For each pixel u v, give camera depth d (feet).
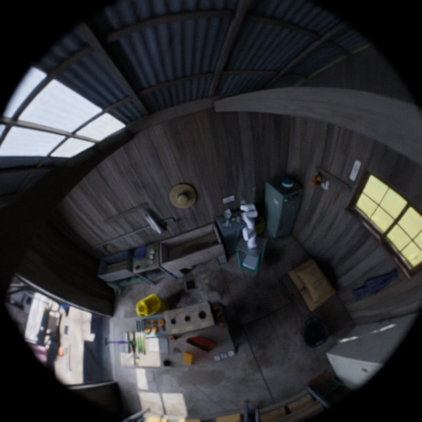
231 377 3.458
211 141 5.229
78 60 0.684
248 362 3.959
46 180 0.832
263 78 3.474
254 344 4.642
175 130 4.538
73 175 1.331
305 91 1.076
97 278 6.923
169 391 2.869
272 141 5.954
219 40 1.551
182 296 7.392
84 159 1.616
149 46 1.271
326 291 4.572
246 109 2.550
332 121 0.976
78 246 6.208
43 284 2.781
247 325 5.503
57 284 3.640
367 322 2.558
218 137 5.207
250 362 3.938
